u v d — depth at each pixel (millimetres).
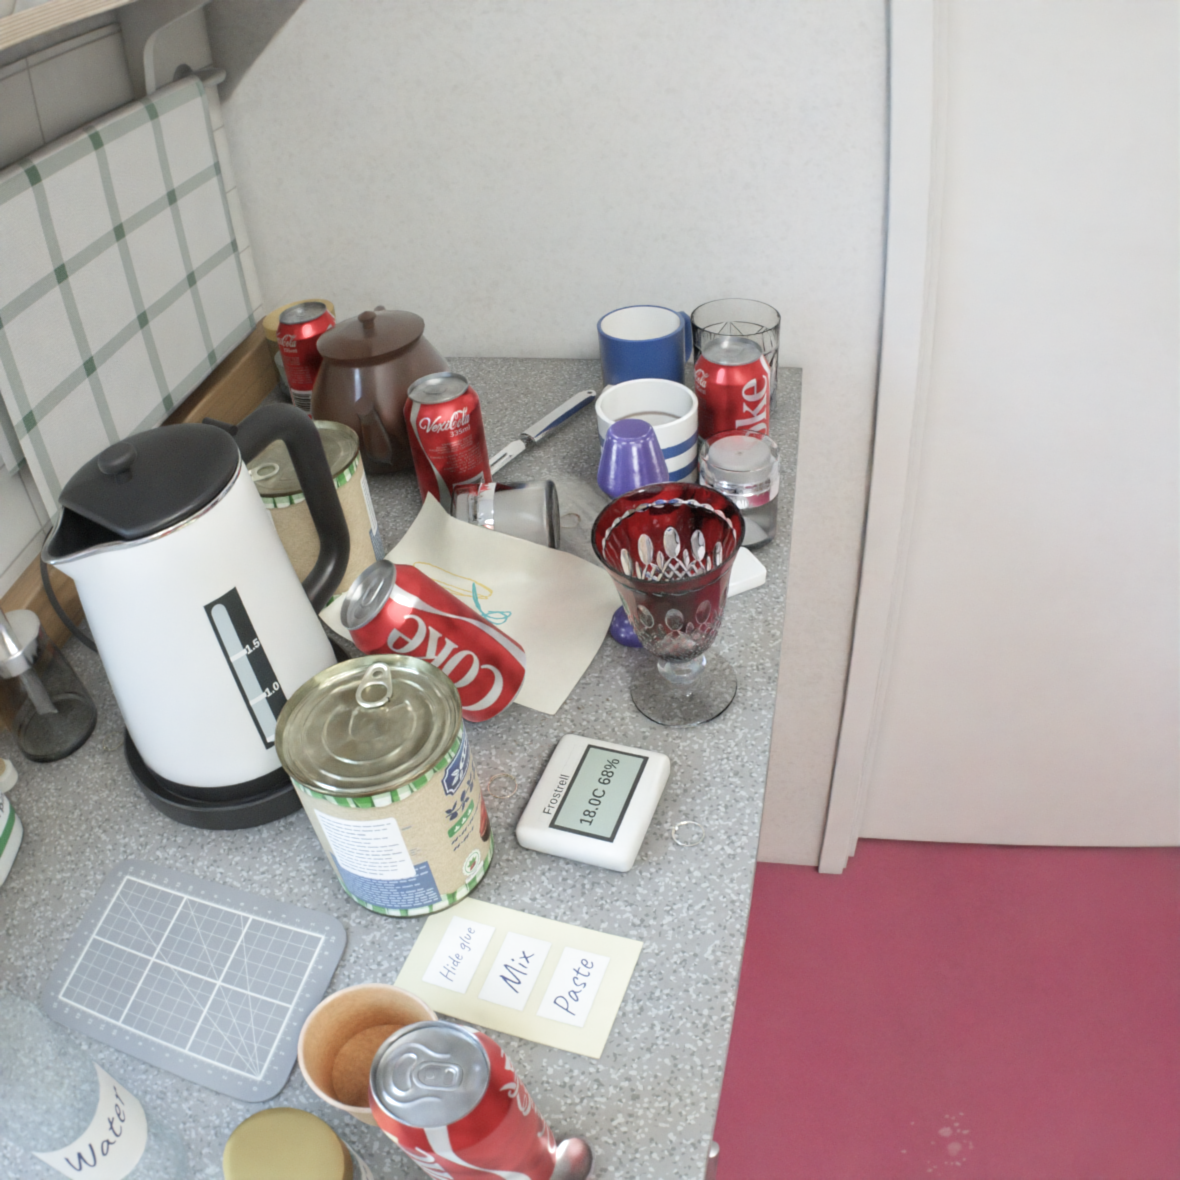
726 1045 469
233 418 1010
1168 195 856
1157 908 1388
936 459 1127
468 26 865
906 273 923
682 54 847
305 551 727
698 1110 440
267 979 512
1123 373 997
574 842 561
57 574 750
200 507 515
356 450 729
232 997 502
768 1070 1286
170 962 520
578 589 767
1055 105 836
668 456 786
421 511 809
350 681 544
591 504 854
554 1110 447
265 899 557
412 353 868
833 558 1177
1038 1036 1255
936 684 1344
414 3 857
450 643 610
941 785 1473
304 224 1039
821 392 1044
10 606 711
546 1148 397
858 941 1443
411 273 1055
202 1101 449
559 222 985
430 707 524
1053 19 779
